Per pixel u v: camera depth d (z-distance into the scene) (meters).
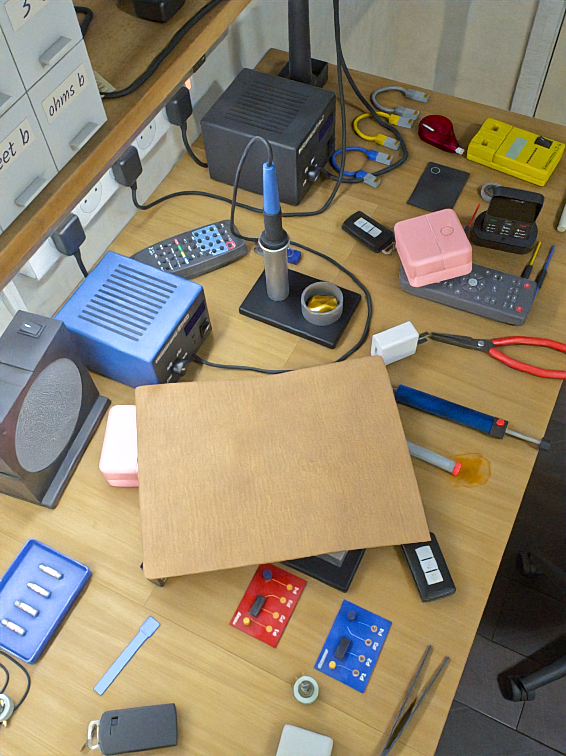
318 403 0.778
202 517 0.698
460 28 1.701
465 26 1.691
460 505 0.747
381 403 0.775
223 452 0.739
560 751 1.379
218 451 0.740
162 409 0.767
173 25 0.640
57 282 0.891
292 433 0.756
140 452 0.735
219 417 0.767
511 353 0.845
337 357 0.851
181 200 1.000
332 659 0.670
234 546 0.686
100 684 0.666
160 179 1.023
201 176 1.025
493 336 0.859
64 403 0.750
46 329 0.699
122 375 0.814
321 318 0.850
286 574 0.714
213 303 0.901
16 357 0.683
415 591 0.702
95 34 0.637
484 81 1.780
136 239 0.964
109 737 0.623
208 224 0.942
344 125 0.946
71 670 0.675
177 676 0.668
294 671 0.667
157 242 0.960
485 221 0.886
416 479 0.765
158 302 0.792
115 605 0.705
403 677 0.661
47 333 0.697
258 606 0.694
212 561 0.678
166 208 0.993
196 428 0.757
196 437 0.750
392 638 0.679
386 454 0.742
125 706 0.656
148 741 0.625
